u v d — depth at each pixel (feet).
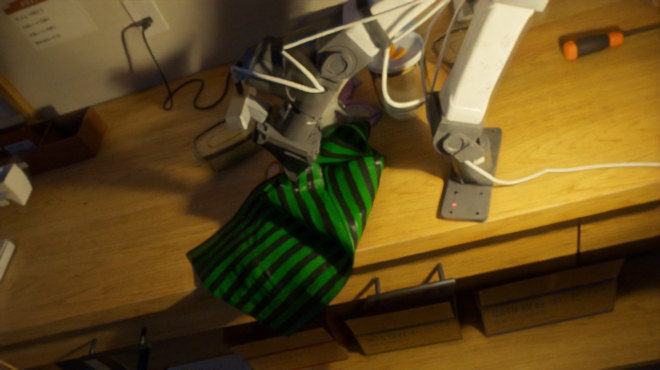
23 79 4.589
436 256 2.964
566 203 2.572
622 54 3.107
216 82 4.365
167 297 3.014
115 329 3.392
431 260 2.990
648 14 3.263
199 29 4.320
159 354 5.554
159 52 4.457
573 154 2.744
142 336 3.343
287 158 2.759
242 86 2.545
